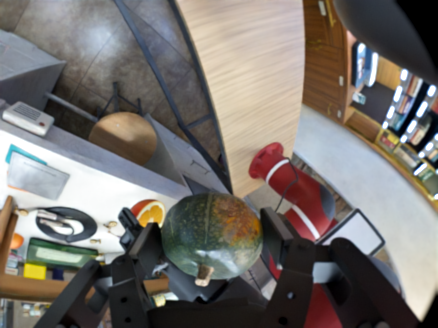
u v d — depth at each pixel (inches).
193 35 10.04
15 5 14.58
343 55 16.88
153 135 26.90
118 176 14.14
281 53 12.54
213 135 65.13
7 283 7.73
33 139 9.17
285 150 25.66
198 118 57.22
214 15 9.04
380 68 16.09
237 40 10.97
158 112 50.87
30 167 9.77
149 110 49.37
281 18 9.59
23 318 60.04
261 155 23.45
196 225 3.30
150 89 44.56
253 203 69.82
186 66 42.41
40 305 56.79
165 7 28.47
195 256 3.36
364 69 18.28
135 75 40.16
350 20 2.01
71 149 12.46
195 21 9.20
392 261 15.43
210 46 11.00
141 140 26.81
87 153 13.80
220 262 3.16
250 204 69.18
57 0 18.82
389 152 20.51
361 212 12.14
